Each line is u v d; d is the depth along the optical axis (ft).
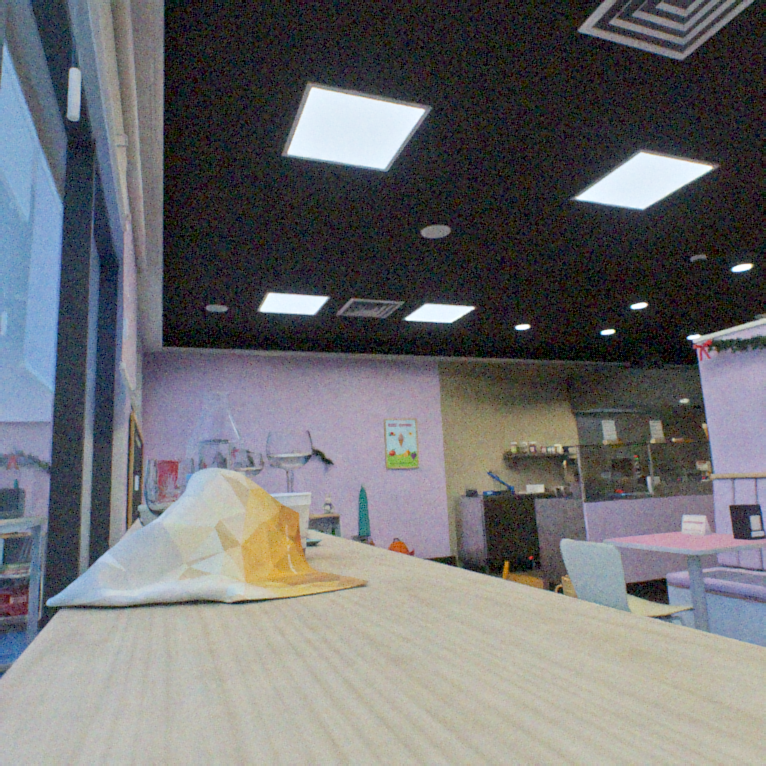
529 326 23.210
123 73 6.317
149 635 1.342
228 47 7.799
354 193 11.899
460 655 1.080
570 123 9.858
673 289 19.320
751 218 14.018
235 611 1.558
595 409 28.067
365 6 7.232
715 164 11.359
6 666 4.453
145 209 10.785
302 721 0.813
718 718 0.760
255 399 22.837
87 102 7.177
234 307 19.034
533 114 9.564
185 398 21.926
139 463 17.531
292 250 14.637
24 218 4.772
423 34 7.732
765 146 10.860
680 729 0.733
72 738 0.792
